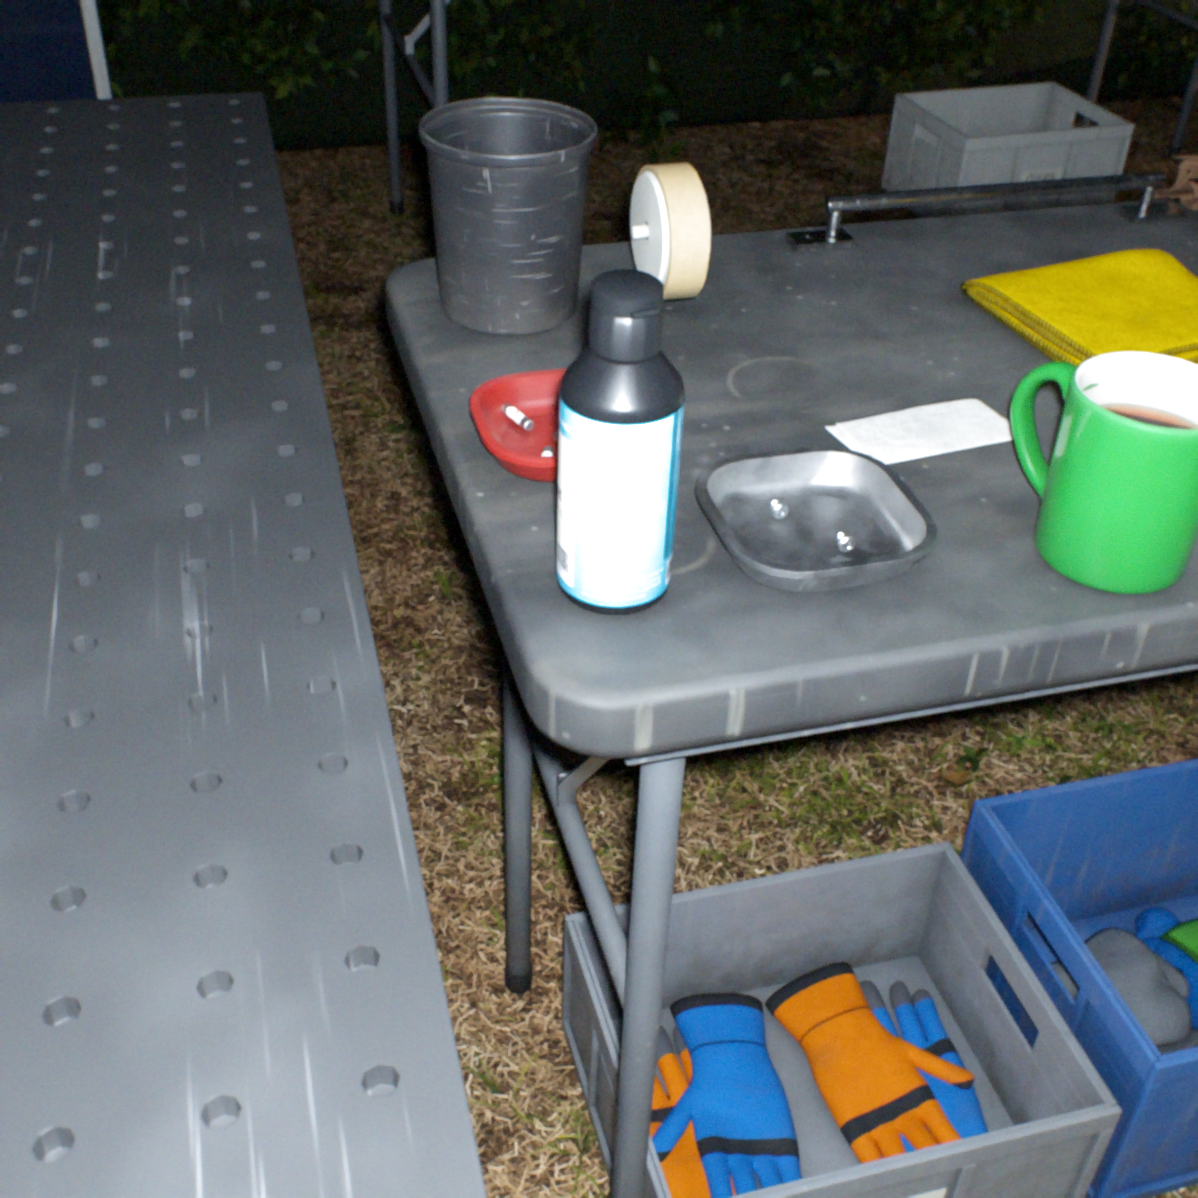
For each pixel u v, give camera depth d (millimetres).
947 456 799
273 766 584
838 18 3266
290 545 712
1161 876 1462
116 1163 440
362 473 2162
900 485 731
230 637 652
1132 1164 1190
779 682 640
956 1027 1356
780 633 663
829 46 3354
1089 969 1164
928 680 664
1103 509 670
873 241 1047
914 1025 1341
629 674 635
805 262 1012
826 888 1319
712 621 669
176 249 1001
